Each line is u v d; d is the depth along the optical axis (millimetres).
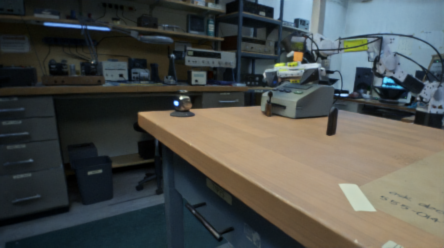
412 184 344
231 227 464
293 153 448
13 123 1327
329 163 409
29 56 1756
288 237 350
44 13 1597
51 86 1404
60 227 1507
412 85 899
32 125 1389
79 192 1786
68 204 1623
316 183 330
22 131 1363
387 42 856
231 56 2203
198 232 1585
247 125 652
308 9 3462
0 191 1351
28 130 1381
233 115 782
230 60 2207
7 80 1278
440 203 292
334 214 258
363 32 3840
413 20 3266
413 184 344
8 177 1364
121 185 2125
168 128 569
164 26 2142
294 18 3343
